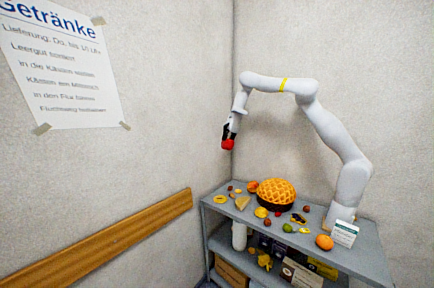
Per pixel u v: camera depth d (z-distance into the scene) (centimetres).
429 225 64.8
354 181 56.3
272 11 73.0
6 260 39.2
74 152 44.8
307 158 85.6
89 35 41.6
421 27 50.3
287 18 70.5
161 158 68.8
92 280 57.3
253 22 79.4
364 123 66.5
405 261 74.1
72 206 47.4
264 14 75.3
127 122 54.2
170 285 95.4
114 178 55.1
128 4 46.8
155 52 56.2
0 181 35.7
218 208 86.1
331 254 57.4
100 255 55.8
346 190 59.3
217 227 127.2
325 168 81.8
